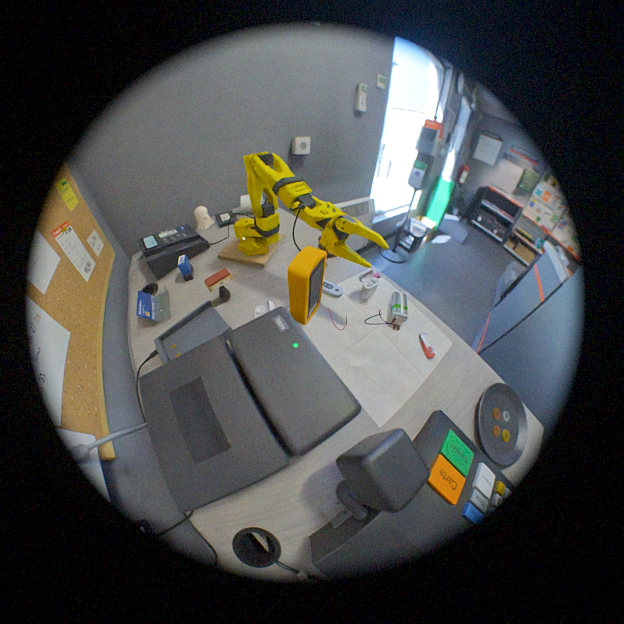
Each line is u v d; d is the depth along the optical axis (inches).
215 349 6.85
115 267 15.71
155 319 13.40
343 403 5.74
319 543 4.37
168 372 6.04
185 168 19.07
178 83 10.18
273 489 7.15
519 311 26.16
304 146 26.85
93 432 4.32
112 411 6.83
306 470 7.95
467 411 9.30
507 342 23.96
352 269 18.28
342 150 32.81
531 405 10.09
